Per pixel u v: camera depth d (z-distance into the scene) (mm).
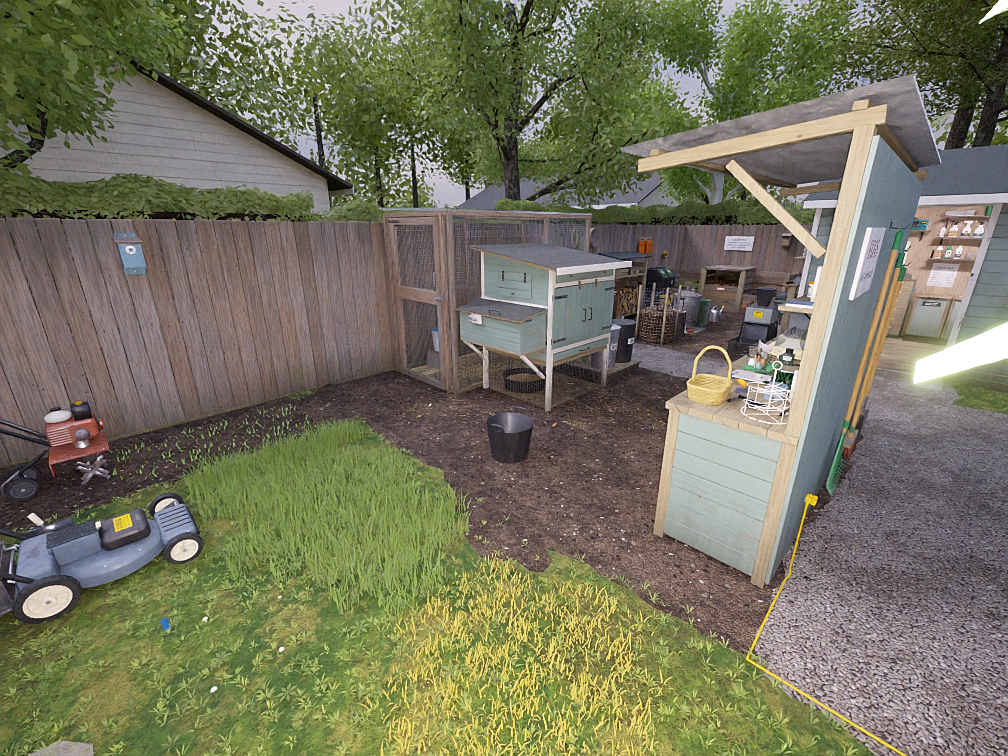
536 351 4090
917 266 7050
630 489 3044
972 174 4932
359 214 6090
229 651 1879
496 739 1554
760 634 1954
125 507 2854
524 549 2475
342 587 2164
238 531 2626
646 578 2269
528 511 2808
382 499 2865
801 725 1597
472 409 4397
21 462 3397
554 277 3933
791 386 2292
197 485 2986
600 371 5176
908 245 7054
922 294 6934
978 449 3586
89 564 2185
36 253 3192
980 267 4800
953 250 6725
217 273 4011
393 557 2337
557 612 2047
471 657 1840
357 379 5277
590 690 1719
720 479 2225
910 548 2478
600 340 4707
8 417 3280
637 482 3125
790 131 1709
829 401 2223
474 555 2430
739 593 2175
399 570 2315
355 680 1758
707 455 2245
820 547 2486
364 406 4475
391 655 1852
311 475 3128
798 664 1819
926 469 3290
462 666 1814
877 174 1674
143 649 1889
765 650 1880
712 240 10186
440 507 2669
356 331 5117
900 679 1758
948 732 1573
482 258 4514
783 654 1862
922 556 2417
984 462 3387
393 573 2275
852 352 2455
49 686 1736
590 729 1579
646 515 2768
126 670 1799
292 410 4366
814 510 2815
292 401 4608
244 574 2290
